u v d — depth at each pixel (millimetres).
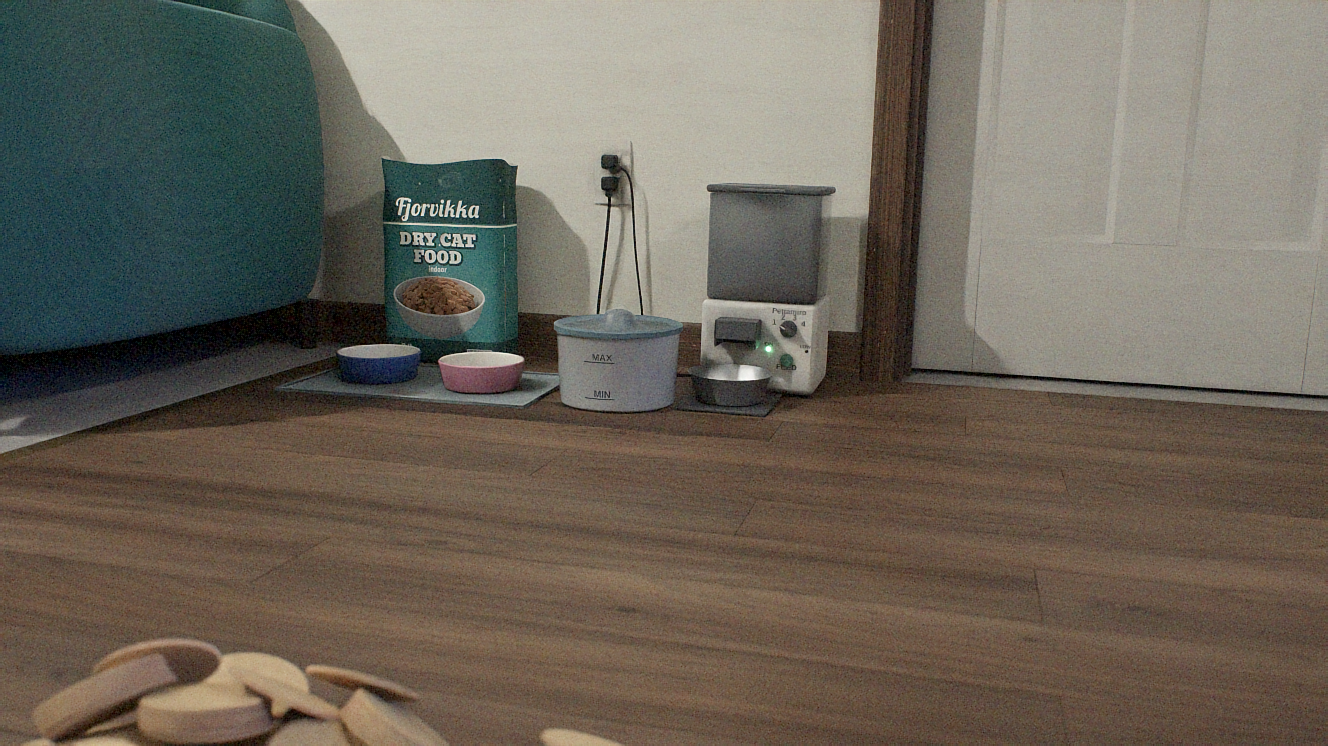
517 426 1538
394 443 1432
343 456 1365
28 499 1171
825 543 1086
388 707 654
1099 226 1867
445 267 1951
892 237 1869
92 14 1487
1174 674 817
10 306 1403
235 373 1868
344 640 845
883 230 1867
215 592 933
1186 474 1364
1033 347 1923
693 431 1530
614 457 1386
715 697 767
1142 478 1342
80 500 1171
